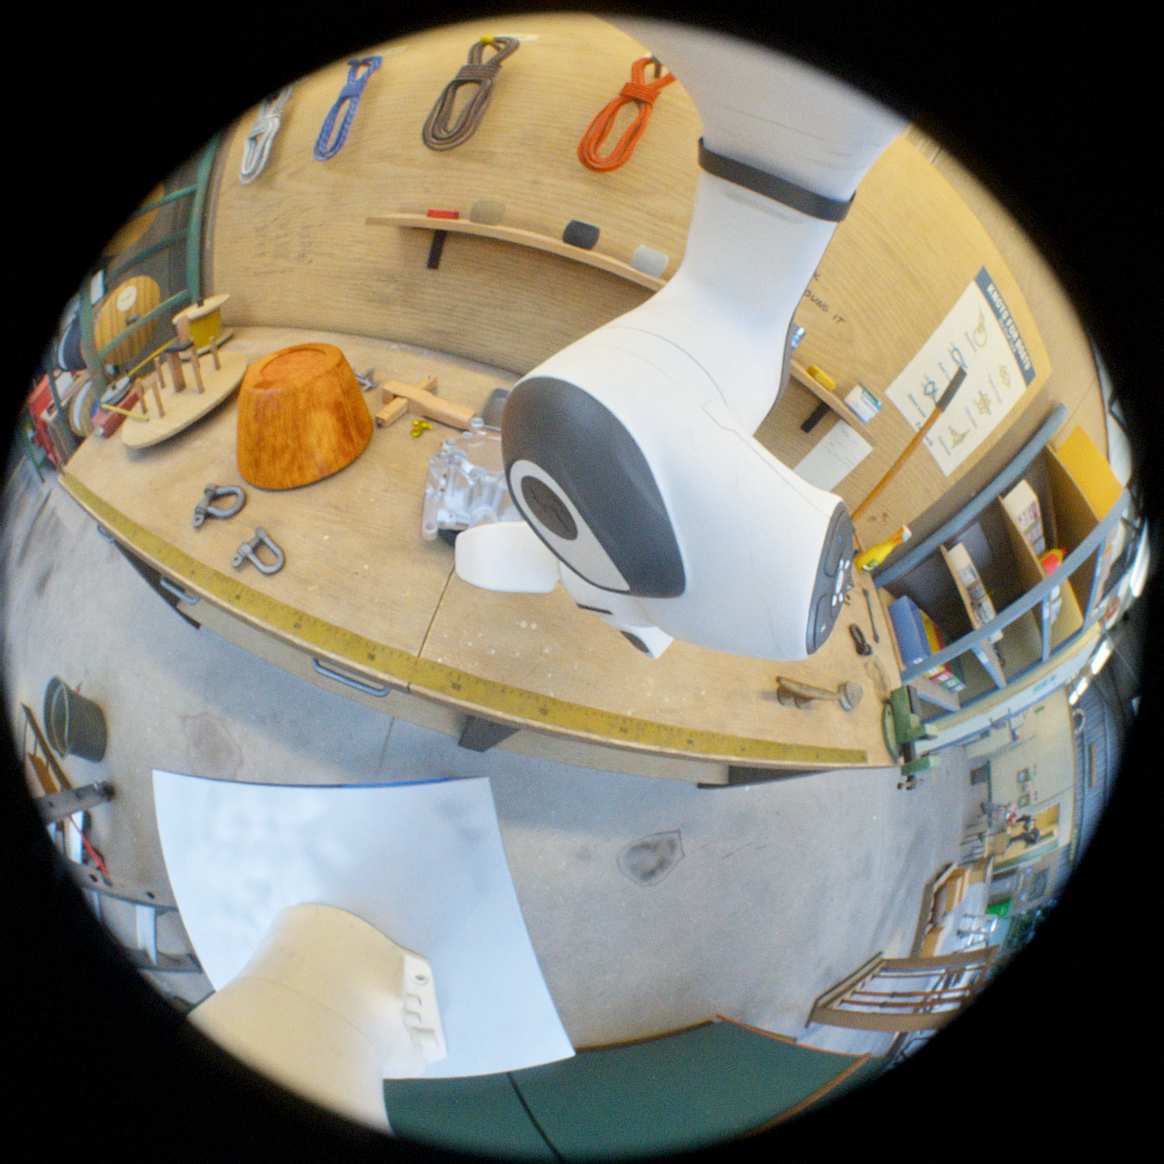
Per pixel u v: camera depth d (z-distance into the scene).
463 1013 0.148
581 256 0.413
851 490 0.799
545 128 0.239
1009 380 0.278
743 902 1.055
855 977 0.729
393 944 0.174
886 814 1.562
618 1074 0.322
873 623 0.779
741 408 0.126
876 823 1.494
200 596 0.297
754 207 0.068
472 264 0.516
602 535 0.122
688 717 0.441
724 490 0.109
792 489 0.110
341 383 0.369
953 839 1.698
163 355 0.522
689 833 1.188
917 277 0.270
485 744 0.894
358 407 0.425
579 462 0.110
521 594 0.449
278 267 0.428
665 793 1.255
